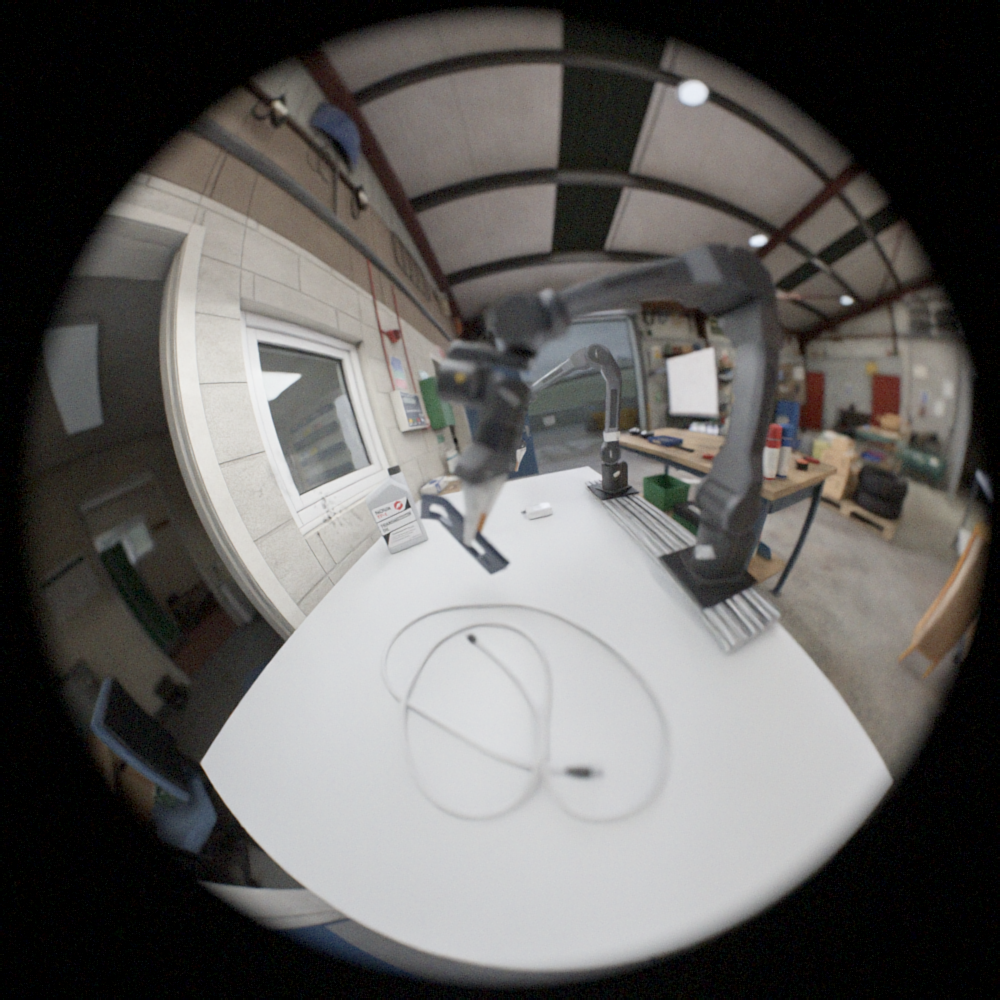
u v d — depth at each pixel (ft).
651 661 0.631
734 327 0.420
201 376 0.612
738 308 0.358
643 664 0.634
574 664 0.737
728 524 0.595
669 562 0.959
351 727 0.523
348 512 2.374
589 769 0.337
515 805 0.272
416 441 4.599
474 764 0.425
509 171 2.831
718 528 0.673
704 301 0.441
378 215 2.531
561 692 0.638
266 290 0.955
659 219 4.066
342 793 0.246
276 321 1.316
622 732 0.430
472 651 0.901
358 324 2.662
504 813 0.254
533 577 1.323
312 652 0.905
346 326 2.380
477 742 0.491
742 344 0.430
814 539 2.433
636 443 4.630
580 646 0.809
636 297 0.483
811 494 1.505
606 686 0.608
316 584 1.694
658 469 10.043
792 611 1.722
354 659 0.883
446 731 0.547
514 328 0.569
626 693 0.555
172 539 3.780
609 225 5.192
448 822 0.227
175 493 2.531
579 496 2.333
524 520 2.101
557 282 9.550
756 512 0.533
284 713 0.490
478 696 0.682
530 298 0.511
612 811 0.202
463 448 10.338
